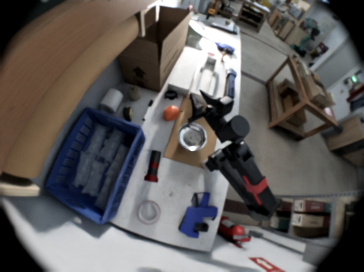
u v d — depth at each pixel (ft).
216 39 3.707
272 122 5.928
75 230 0.948
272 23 14.228
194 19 3.432
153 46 1.507
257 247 1.922
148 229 1.522
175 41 2.073
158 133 2.128
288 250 1.663
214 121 1.275
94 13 0.417
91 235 1.024
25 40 0.213
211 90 2.362
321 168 5.636
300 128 5.730
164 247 1.418
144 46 1.541
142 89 2.451
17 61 0.209
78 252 0.672
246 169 1.136
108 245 1.000
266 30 13.376
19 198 0.745
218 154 1.626
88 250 0.767
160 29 2.747
